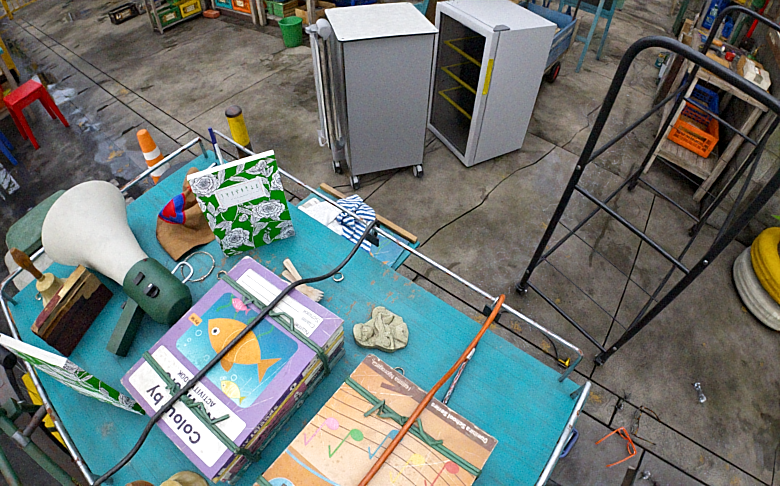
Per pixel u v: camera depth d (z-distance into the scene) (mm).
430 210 2104
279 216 725
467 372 610
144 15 4308
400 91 1803
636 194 2252
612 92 942
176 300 600
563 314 1566
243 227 704
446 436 462
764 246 1610
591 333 1652
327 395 580
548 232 1409
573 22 2670
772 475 1167
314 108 2719
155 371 486
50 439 746
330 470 432
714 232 2071
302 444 450
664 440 1328
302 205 1284
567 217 2103
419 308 683
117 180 2225
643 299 1766
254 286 584
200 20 4000
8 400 677
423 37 1614
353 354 626
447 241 1972
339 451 447
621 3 4675
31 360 410
